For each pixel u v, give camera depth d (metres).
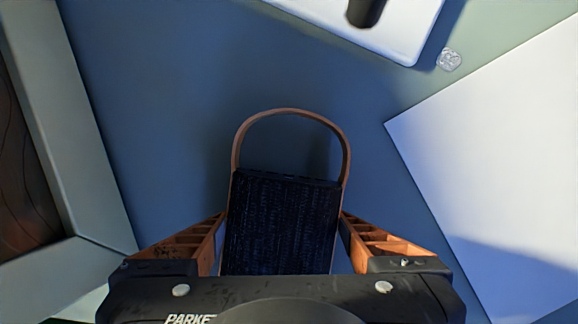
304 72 0.208
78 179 0.184
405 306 0.094
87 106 0.200
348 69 0.208
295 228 0.177
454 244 0.217
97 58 0.208
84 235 0.180
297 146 0.213
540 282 0.219
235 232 0.180
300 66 0.208
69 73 0.194
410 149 0.211
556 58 0.205
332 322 0.067
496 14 0.205
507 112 0.209
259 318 0.066
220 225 0.176
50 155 0.173
